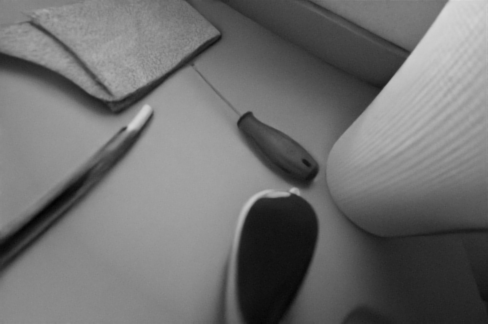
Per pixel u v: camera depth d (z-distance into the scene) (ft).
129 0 0.672
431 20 0.763
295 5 0.844
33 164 0.366
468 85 0.246
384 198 0.345
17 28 0.493
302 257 0.272
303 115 0.688
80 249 0.321
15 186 0.352
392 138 0.348
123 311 0.302
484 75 0.228
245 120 0.540
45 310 0.301
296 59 0.871
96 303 0.303
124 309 0.302
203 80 0.644
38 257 0.318
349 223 0.437
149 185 0.369
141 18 0.662
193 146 0.466
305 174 0.476
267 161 0.522
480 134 0.220
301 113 0.691
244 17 0.947
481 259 1.497
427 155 0.279
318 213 0.440
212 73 0.679
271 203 0.319
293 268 0.263
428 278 0.409
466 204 0.247
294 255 0.271
